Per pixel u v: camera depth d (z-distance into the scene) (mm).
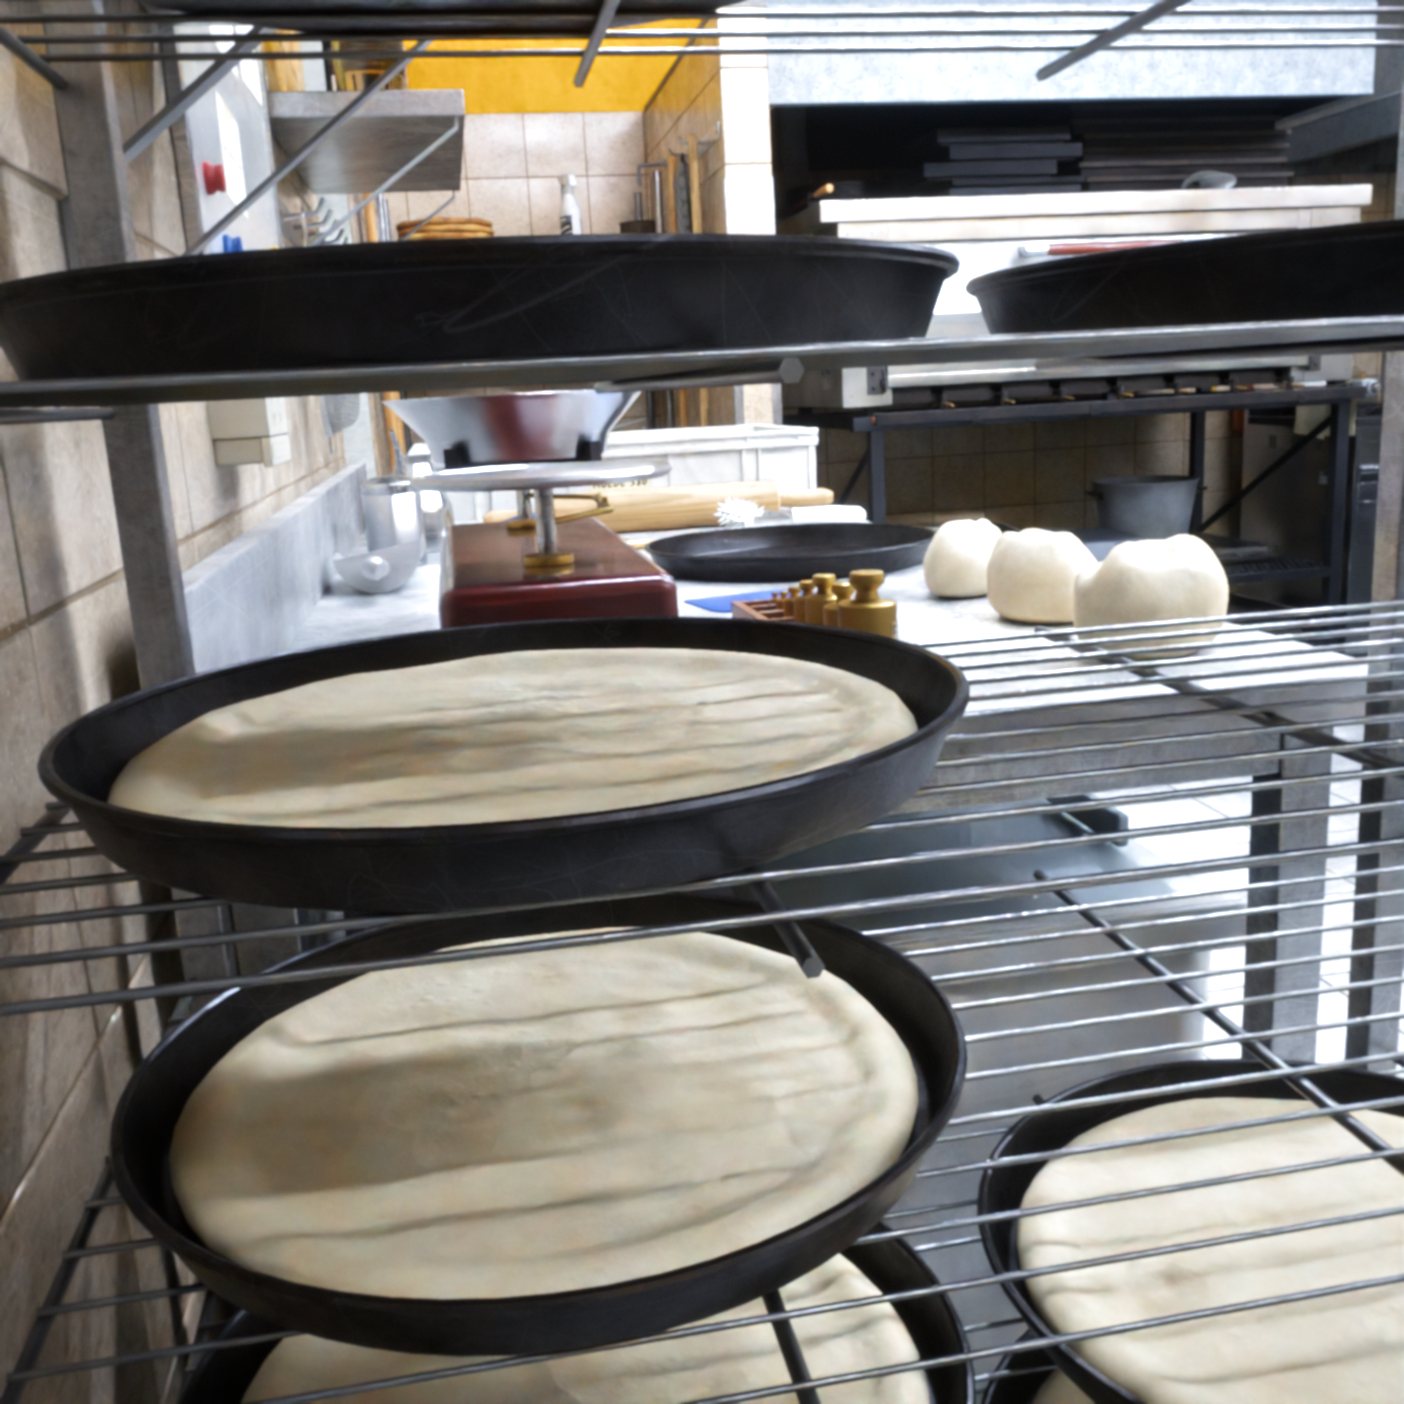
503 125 4449
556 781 431
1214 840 3188
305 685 577
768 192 3425
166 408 917
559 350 335
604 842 351
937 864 1361
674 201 3924
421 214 4461
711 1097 512
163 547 637
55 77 573
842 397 3789
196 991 324
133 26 925
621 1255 411
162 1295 434
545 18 541
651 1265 408
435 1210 448
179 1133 498
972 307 3766
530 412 1005
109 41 541
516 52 596
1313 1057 909
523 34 567
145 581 638
